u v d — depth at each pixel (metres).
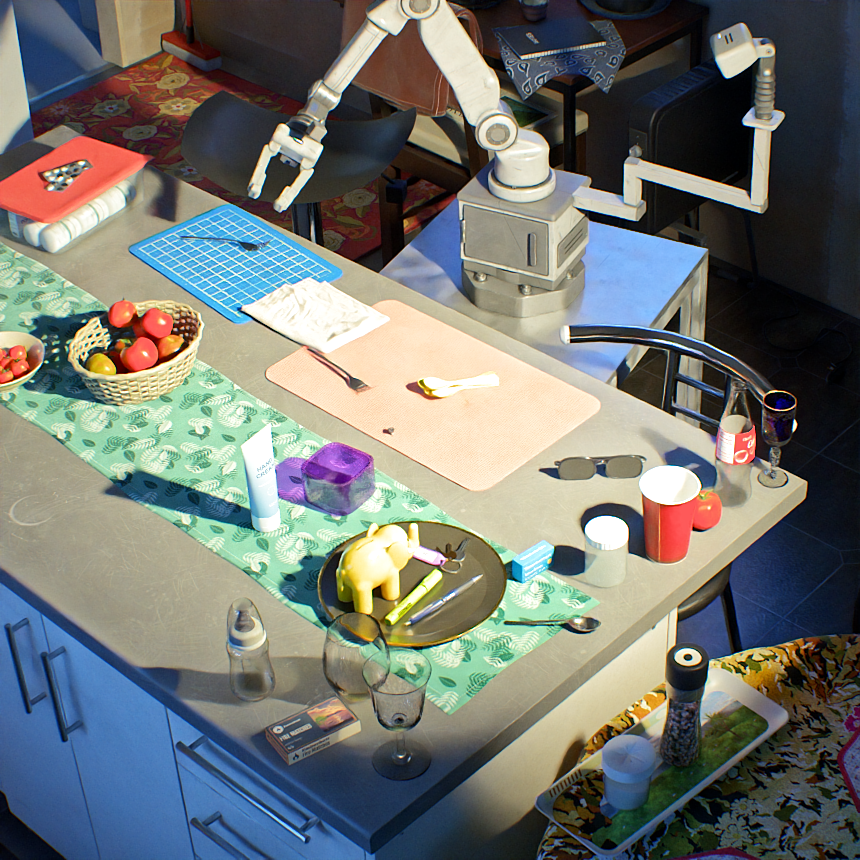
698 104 4.479
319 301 3.300
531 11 4.615
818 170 4.704
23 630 2.897
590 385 3.084
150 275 3.413
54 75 6.202
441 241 3.757
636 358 3.475
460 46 3.273
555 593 2.680
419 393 3.080
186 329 3.177
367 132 4.085
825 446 4.413
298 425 3.026
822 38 4.493
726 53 3.042
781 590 4.015
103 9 6.140
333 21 5.770
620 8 4.635
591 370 3.381
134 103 5.980
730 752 2.618
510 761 2.573
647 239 3.735
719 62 3.049
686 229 4.599
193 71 6.148
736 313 4.880
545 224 3.421
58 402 3.104
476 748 2.445
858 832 2.489
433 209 5.349
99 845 3.123
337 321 3.245
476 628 2.629
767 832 2.500
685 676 2.489
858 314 4.835
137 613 2.680
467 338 3.202
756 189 3.232
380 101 4.760
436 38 3.257
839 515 4.208
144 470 2.947
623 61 4.516
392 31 3.238
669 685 2.521
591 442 2.961
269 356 3.187
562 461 2.865
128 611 2.684
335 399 3.075
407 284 3.634
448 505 2.850
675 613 2.761
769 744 2.632
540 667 2.562
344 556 2.626
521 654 2.583
